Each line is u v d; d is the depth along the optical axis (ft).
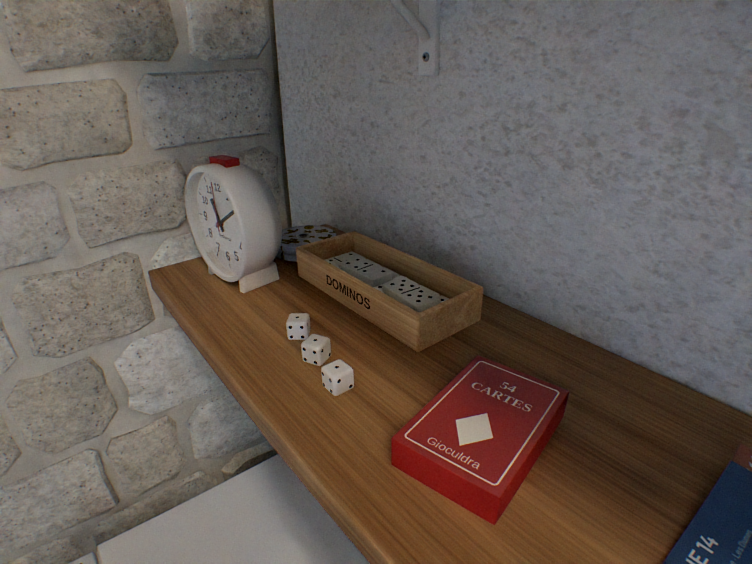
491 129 1.150
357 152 1.622
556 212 1.072
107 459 2.003
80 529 2.013
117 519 2.112
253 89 1.874
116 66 1.544
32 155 1.437
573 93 0.953
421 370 0.999
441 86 1.236
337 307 1.261
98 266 1.717
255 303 1.286
